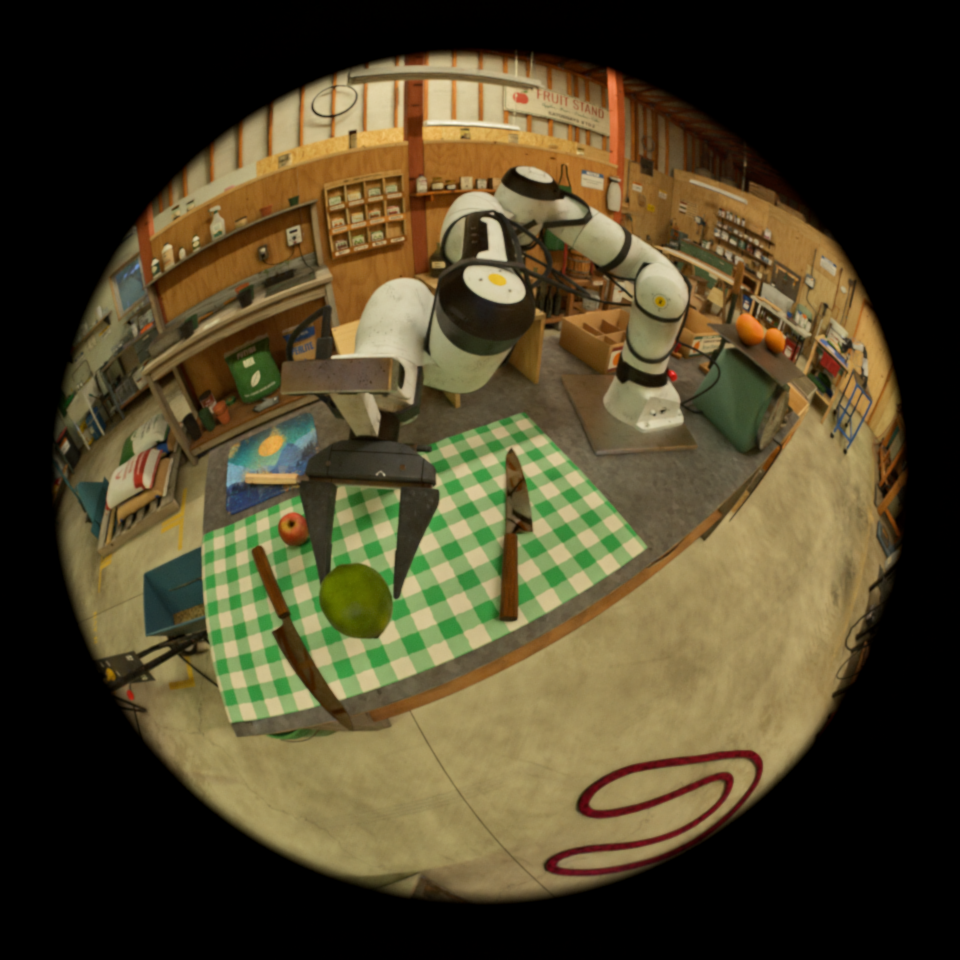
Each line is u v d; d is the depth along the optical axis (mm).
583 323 1023
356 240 1926
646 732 949
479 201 432
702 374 986
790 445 2039
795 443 2061
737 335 656
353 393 237
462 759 938
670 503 639
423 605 515
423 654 463
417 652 465
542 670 1181
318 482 328
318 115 1655
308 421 804
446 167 1757
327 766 854
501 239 346
